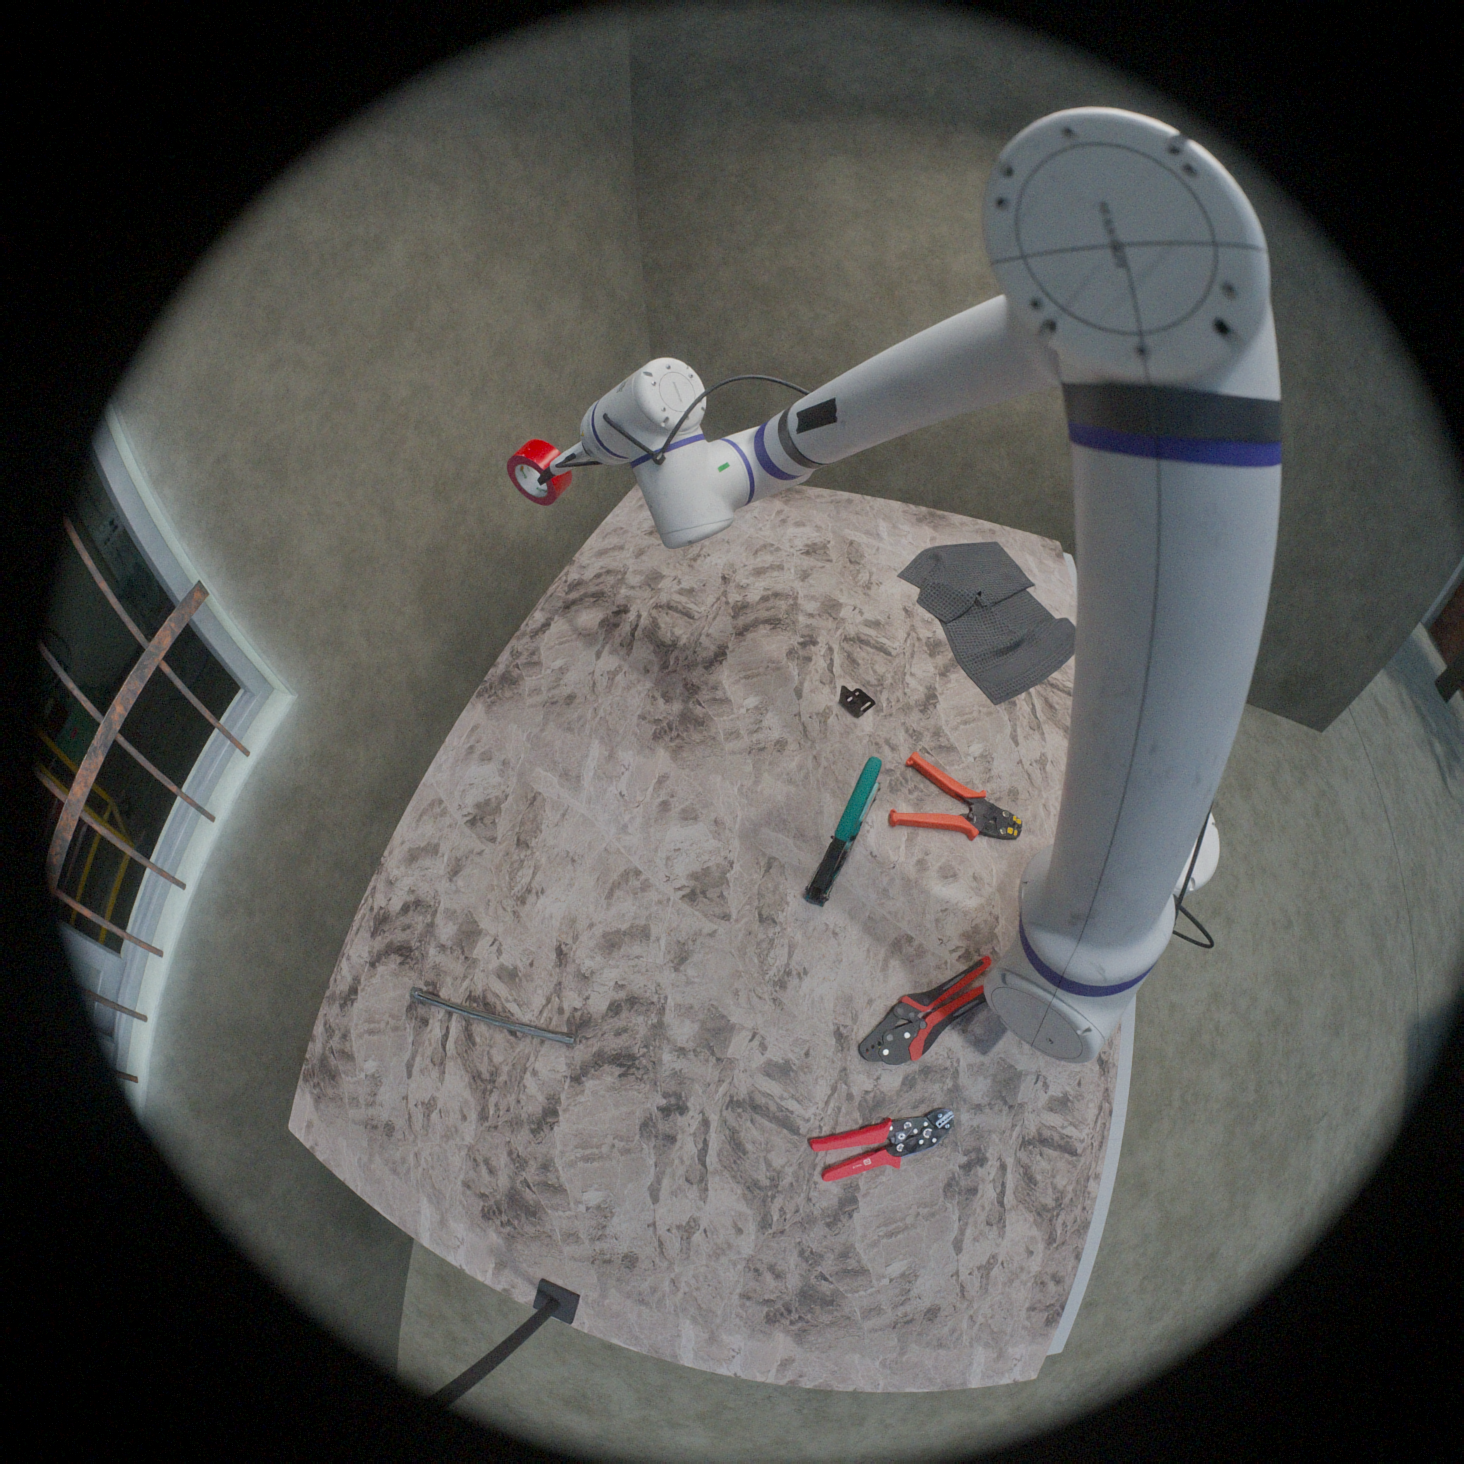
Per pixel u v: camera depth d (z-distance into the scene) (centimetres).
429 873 71.7
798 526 125.5
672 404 50.0
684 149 79.7
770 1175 49.4
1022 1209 43.6
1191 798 23.1
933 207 85.5
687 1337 33.4
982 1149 49.9
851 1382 28.1
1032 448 140.0
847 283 112.3
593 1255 40.5
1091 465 18.2
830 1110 54.7
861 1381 28.1
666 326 133.4
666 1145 51.4
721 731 88.8
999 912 70.0
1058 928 37.1
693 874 74.0
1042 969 38.7
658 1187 47.7
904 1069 57.6
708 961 66.6
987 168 70.1
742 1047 59.8
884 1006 62.8
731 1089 56.4
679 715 90.7
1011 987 43.5
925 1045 57.7
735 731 88.8
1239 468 12.6
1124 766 24.5
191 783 44.2
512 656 99.5
